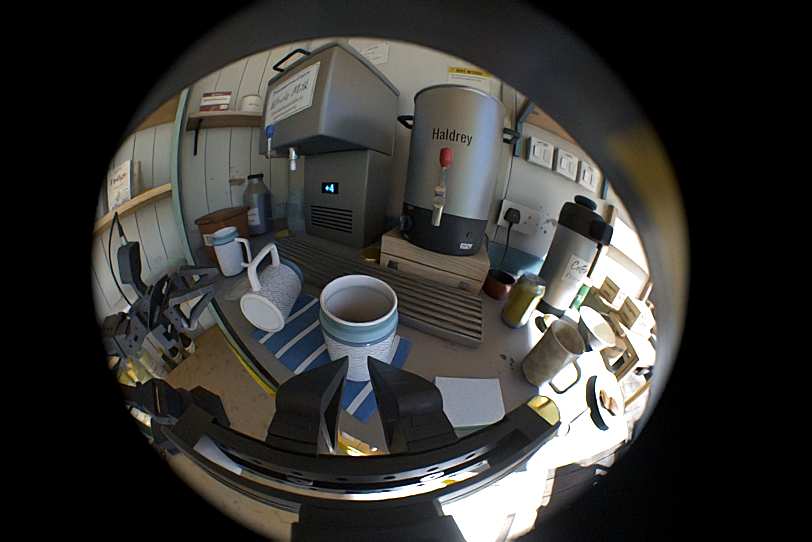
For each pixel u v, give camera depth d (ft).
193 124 0.539
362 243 1.789
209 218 0.994
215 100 0.574
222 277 1.059
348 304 0.715
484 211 0.993
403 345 0.829
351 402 0.532
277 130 0.904
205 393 0.540
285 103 0.766
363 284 0.662
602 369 0.421
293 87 0.679
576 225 0.747
